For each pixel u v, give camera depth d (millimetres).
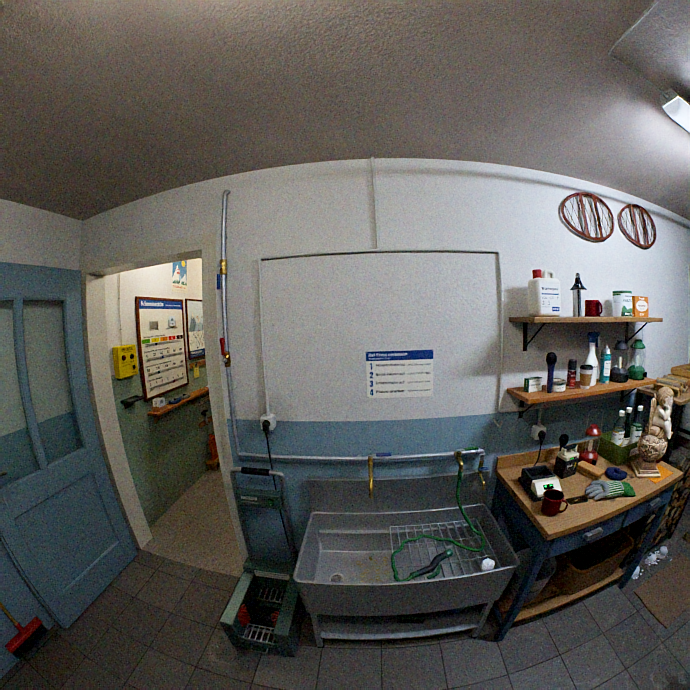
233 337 1285
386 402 1262
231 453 1339
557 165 1019
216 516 2054
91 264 1314
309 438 1301
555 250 1144
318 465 1310
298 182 1205
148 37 339
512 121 782
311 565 1097
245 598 1054
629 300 974
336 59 571
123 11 218
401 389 1251
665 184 775
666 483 670
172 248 1268
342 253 1220
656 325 1113
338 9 387
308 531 1158
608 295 1135
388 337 1238
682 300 1071
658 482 708
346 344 1252
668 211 1024
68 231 1198
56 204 980
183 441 2464
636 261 1097
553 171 1085
